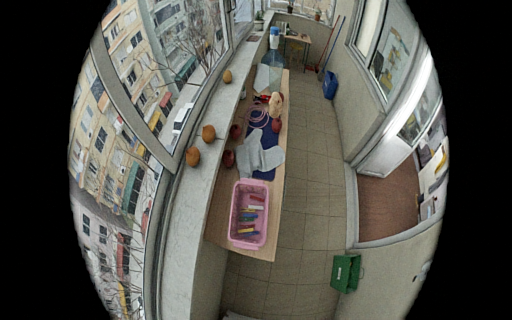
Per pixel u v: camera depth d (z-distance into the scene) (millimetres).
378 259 517
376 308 258
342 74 1561
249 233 529
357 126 1211
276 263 1115
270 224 546
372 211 1208
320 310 826
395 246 365
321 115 1859
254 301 950
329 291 912
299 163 1542
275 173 637
